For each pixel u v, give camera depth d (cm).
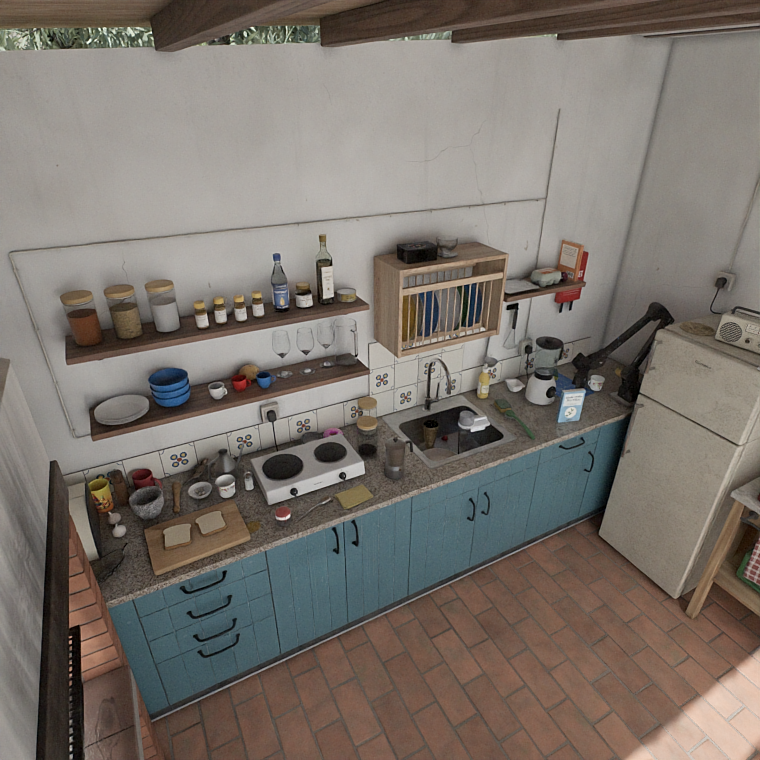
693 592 294.9
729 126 254.5
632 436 286.1
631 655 261.9
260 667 251.9
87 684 169.0
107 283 193.3
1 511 93.6
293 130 200.6
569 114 258.5
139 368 212.6
